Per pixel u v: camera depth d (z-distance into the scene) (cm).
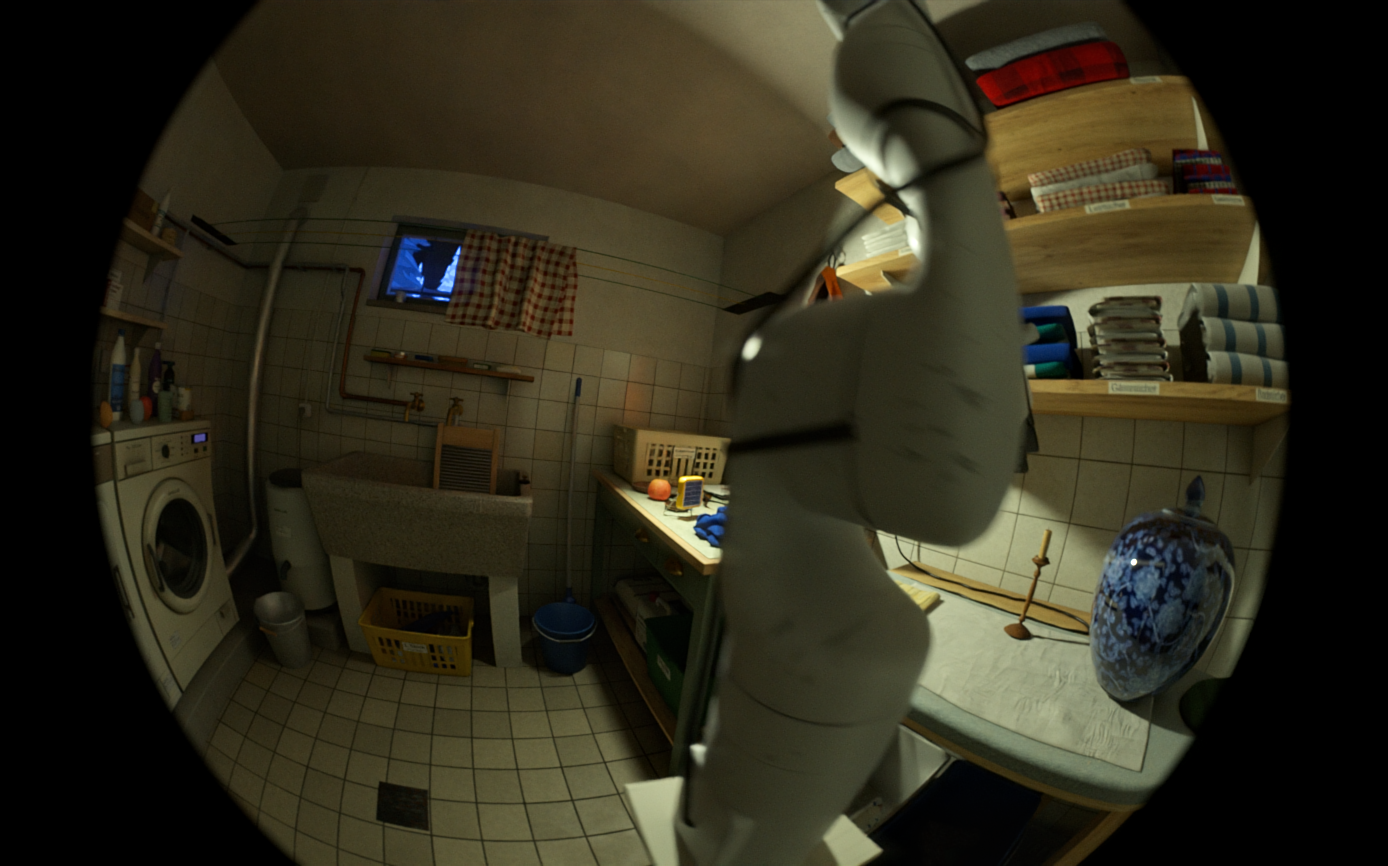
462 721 84.4
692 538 93.7
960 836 25.5
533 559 174.1
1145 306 24.1
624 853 47.5
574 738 93.8
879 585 13.6
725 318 205.9
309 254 108.8
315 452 119.2
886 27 11.0
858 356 9.7
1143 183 17.3
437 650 103.9
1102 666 16.8
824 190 138.4
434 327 148.4
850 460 10.1
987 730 21.0
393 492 97.5
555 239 172.6
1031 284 60.2
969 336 7.7
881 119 11.4
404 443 143.7
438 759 62.1
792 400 11.7
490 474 155.7
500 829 44.8
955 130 9.4
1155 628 10.2
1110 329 31.7
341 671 75.8
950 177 8.8
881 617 11.5
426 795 45.2
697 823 11.6
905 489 8.6
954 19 39.3
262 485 99.9
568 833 51.1
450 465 147.5
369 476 130.9
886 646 10.0
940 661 37.4
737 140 125.1
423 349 146.5
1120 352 30.2
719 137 124.6
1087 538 46.3
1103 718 11.5
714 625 15.1
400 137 104.2
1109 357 32.7
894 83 10.4
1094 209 28.4
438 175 139.3
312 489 81.5
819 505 12.6
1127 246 28.8
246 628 48.8
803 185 149.3
